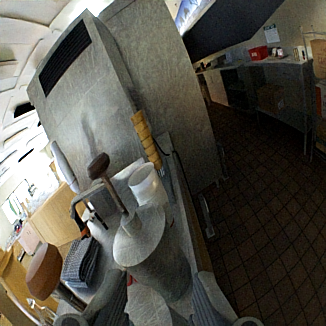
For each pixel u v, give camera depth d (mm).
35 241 3448
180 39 1076
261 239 918
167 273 218
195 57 2636
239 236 1087
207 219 1204
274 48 1144
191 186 1588
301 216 723
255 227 1032
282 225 839
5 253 513
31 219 2546
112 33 1035
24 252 4141
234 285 817
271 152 1465
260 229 984
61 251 2600
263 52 1351
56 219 2531
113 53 785
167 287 226
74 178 665
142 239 212
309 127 894
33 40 1211
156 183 351
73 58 628
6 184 4163
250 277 775
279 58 1039
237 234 1114
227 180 1673
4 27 477
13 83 1412
